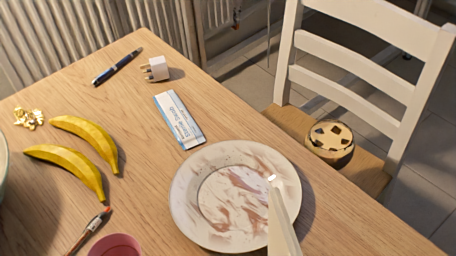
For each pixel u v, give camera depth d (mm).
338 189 707
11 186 738
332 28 2191
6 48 1321
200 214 681
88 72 915
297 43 1087
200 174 725
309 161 745
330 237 654
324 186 712
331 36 2151
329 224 668
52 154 741
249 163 737
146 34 989
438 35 821
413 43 877
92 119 828
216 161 739
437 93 1875
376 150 1694
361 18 943
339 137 935
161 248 654
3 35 1290
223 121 812
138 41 974
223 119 815
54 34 1397
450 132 1736
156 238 665
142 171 746
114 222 686
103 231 676
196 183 715
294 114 1215
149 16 1609
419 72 1962
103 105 851
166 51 948
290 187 694
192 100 850
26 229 684
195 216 673
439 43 827
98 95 869
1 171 706
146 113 833
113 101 857
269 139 780
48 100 866
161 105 834
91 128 769
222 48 2090
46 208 707
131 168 751
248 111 825
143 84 884
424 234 1463
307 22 2231
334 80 1952
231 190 708
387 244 643
